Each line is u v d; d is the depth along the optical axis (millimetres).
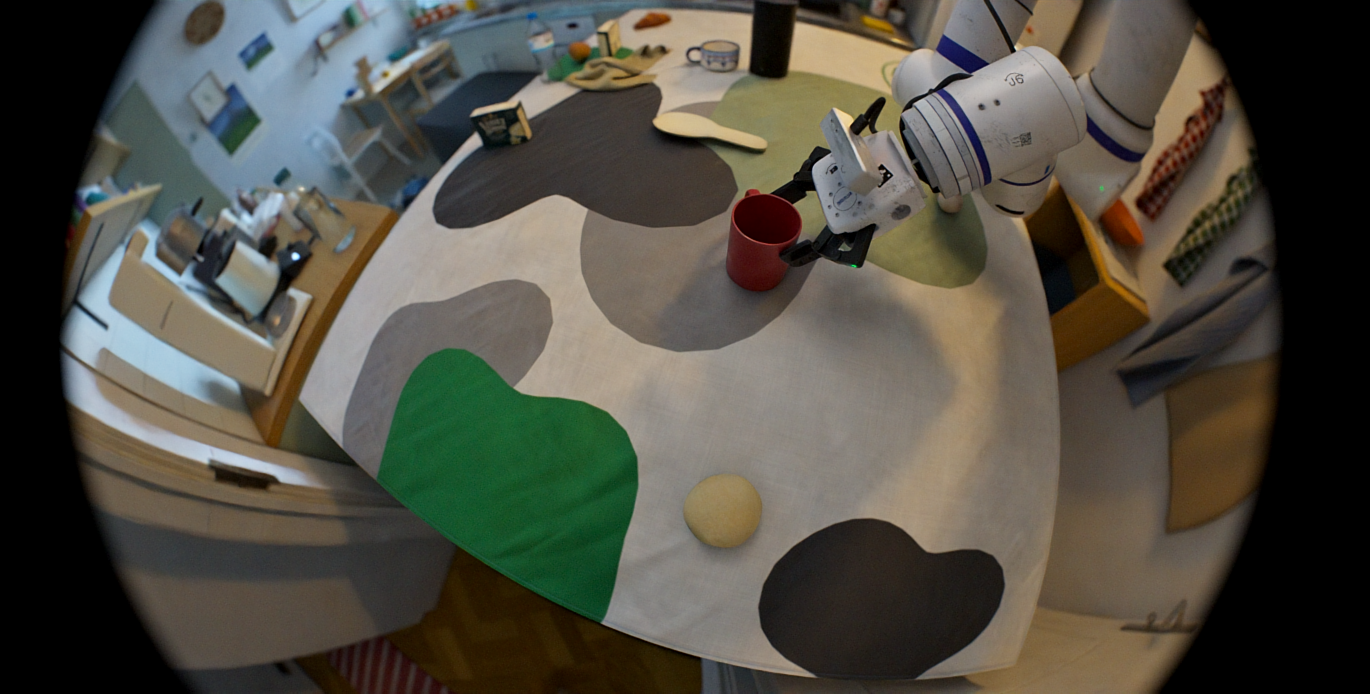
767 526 318
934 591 257
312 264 558
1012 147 175
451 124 1300
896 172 259
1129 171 183
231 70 612
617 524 329
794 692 294
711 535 282
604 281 459
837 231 309
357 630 531
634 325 428
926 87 297
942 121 205
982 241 459
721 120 611
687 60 755
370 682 675
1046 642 215
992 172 203
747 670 447
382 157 2273
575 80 715
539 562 311
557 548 318
